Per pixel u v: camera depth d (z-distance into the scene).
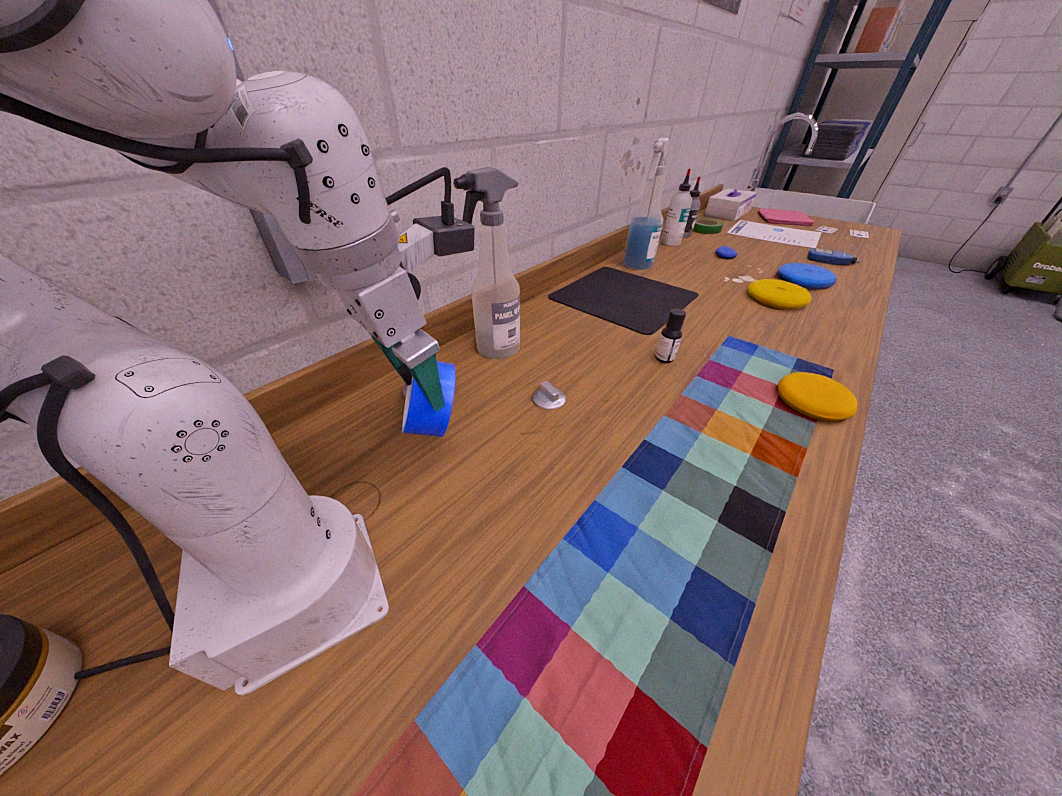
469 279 0.767
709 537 0.423
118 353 0.199
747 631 0.351
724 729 0.297
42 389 0.190
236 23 0.373
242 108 0.201
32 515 0.384
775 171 2.511
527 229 0.839
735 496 0.466
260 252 0.470
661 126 1.101
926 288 3.175
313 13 0.414
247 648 0.282
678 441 0.538
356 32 0.450
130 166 0.360
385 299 0.299
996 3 2.789
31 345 0.208
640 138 1.040
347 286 0.283
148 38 0.143
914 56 1.696
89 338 0.210
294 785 0.271
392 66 0.495
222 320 0.470
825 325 0.811
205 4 0.158
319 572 0.314
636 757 0.283
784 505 0.457
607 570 0.393
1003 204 3.220
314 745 0.288
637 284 0.966
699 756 0.284
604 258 1.098
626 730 0.295
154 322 0.421
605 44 0.781
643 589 0.379
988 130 3.084
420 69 0.524
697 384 0.642
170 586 0.378
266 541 0.264
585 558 0.403
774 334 0.779
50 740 0.289
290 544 0.283
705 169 1.516
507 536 0.423
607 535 0.424
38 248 0.339
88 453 0.184
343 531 0.345
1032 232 3.043
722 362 0.695
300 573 0.302
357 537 0.346
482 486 0.476
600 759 0.282
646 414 0.584
